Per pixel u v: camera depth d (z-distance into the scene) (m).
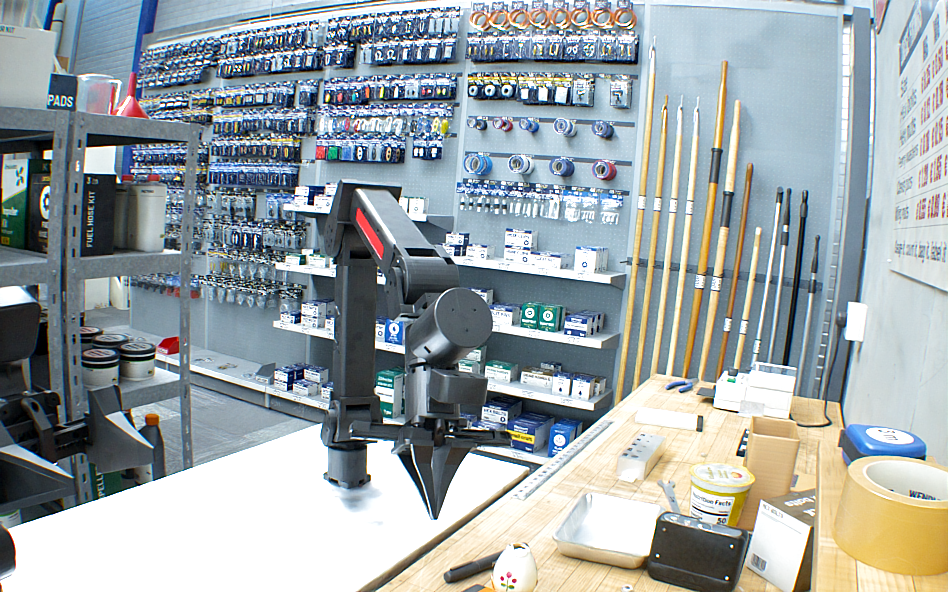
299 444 1.170
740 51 3.150
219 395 4.331
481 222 3.844
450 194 3.909
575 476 1.160
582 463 1.225
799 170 3.097
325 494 0.980
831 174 3.030
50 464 0.340
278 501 0.935
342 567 0.778
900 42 1.073
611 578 0.818
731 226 3.273
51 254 1.342
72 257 1.449
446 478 0.694
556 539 0.861
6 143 1.956
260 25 4.419
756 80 3.135
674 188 3.234
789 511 0.797
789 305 3.184
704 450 1.331
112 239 1.555
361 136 3.993
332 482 1.027
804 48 3.009
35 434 0.393
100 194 1.500
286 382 4.085
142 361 1.698
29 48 1.222
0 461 0.348
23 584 0.592
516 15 3.596
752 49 3.123
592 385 3.388
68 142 1.358
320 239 4.331
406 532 0.890
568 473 1.172
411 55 3.825
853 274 2.726
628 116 3.436
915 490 0.433
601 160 3.385
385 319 4.021
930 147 0.782
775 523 0.807
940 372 0.638
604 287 3.582
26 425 0.385
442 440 0.702
